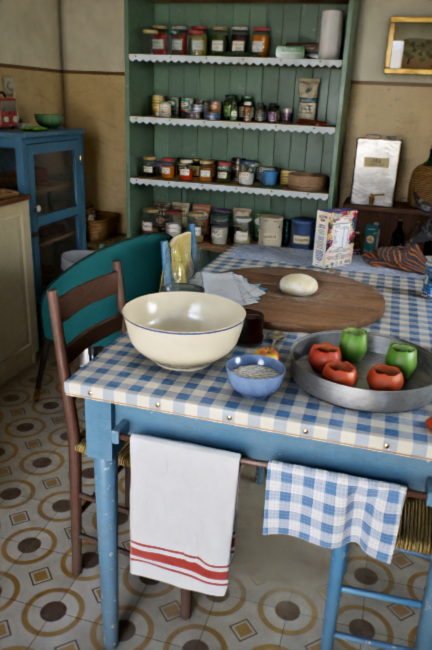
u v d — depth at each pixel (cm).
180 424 123.8
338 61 299.1
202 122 327.5
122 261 220.7
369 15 322.7
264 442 119.7
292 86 343.0
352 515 115.5
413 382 128.4
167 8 347.7
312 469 113.3
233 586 172.8
